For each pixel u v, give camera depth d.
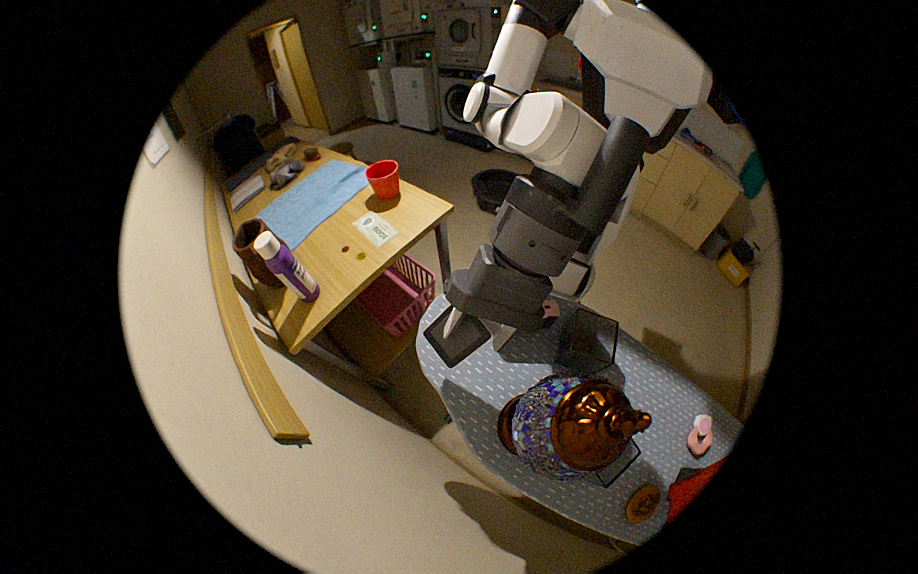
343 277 0.584
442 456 0.855
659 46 0.161
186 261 0.270
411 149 2.495
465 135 2.338
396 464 0.447
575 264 0.654
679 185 1.256
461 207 1.878
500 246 0.220
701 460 0.208
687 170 1.129
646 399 0.320
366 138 2.811
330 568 0.078
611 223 0.525
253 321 0.438
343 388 0.681
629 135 0.126
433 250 1.649
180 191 0.361
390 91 2.642
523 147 0.184
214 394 0.163
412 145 2.553
